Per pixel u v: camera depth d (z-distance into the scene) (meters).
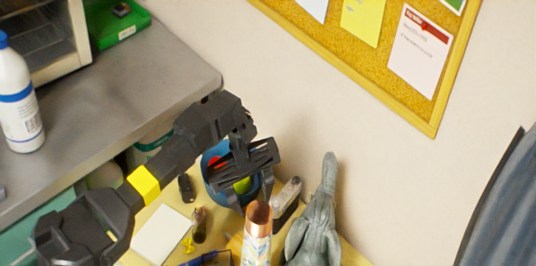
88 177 1.370
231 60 1.398
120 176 1.423
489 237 1.012
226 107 0.810
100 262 0.671
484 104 0.954
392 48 1.018
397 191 1.196
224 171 0.909
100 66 1.341
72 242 0.657
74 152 1.141
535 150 0.848
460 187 1.071
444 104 0.991
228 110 0.814
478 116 0.973
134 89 1.312
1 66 0.988
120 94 1.290
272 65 1.297
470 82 0.954
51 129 1.170
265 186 0.951
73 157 1.132
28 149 1.106
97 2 1.467
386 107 1.111
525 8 0.833
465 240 1.071
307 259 1.120
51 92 1.244
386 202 1.235
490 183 0.971
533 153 0.853
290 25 1.172
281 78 1.295
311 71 1.215
